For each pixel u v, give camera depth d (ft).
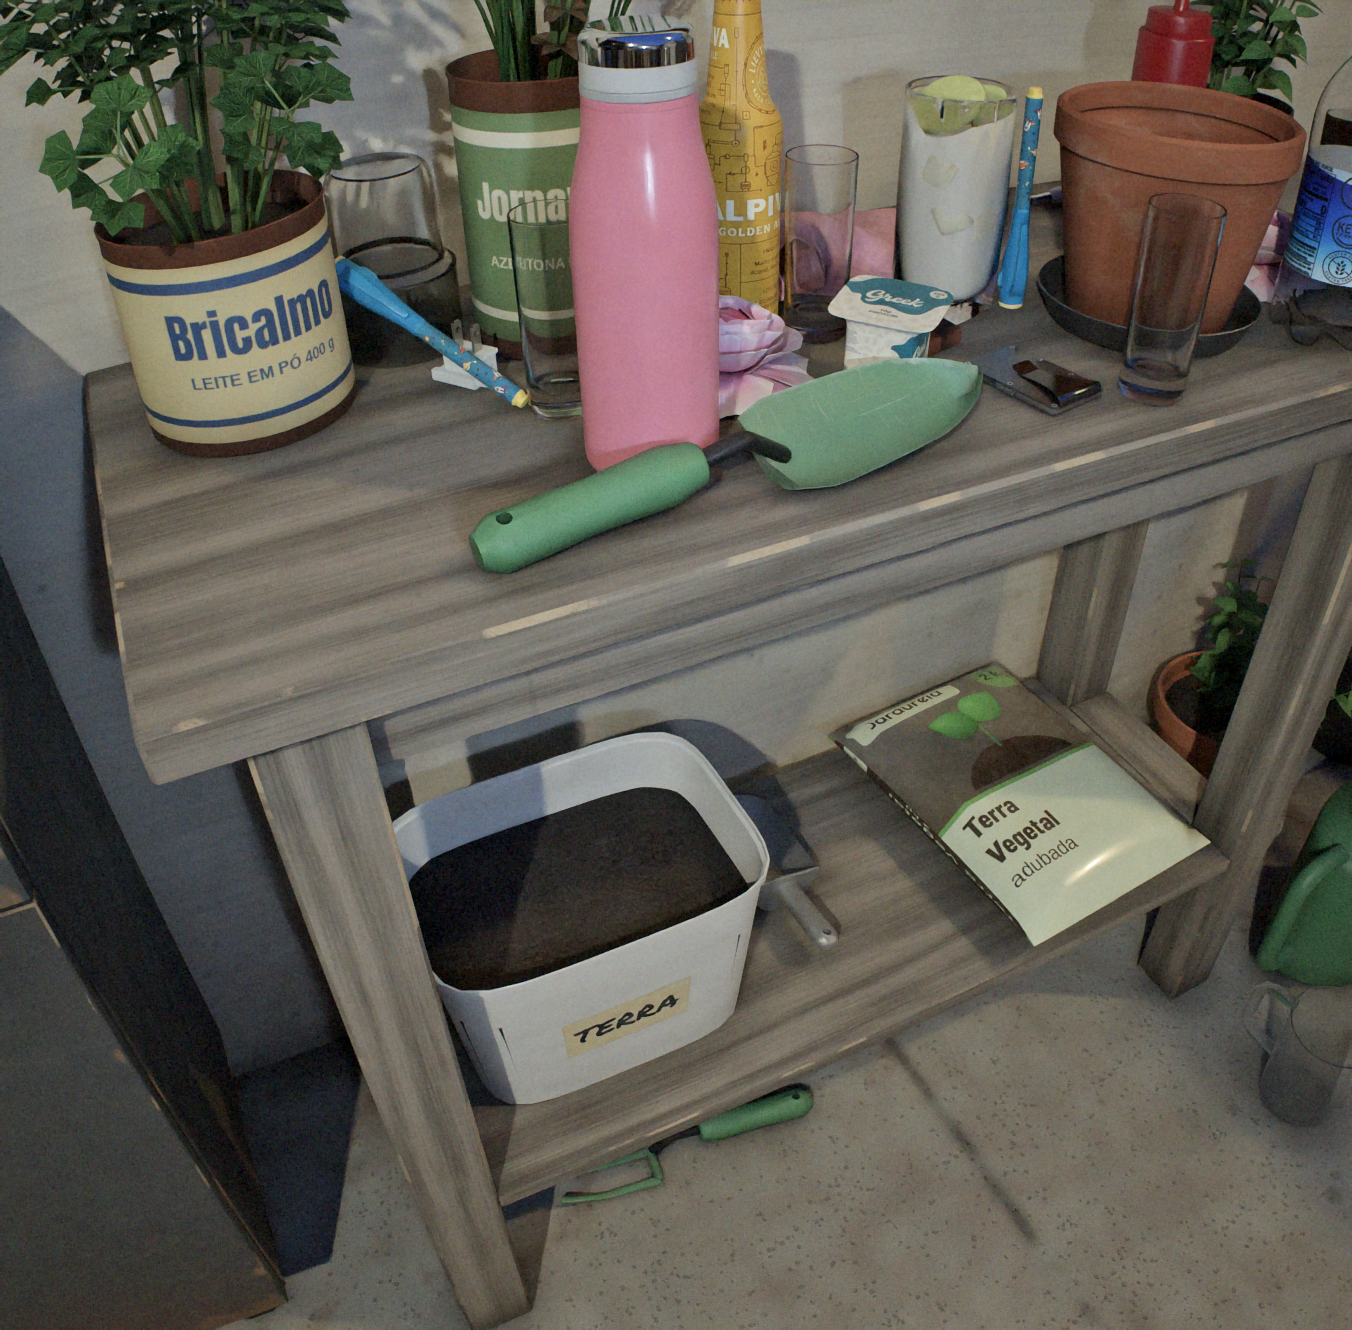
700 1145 3.883
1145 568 4.728
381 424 2.241
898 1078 4.062
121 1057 2.307
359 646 1.720
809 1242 3.609
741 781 4.359
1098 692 4.389
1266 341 2.495
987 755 3.821
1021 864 3.502
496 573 1.854
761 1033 3.319
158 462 2.159
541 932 3.017
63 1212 2.506
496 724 2.108
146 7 1.687
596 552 1.893
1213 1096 3.942
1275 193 2.208
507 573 1.840
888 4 2.865
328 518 1.989
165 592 1.836
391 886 2.135
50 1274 2.617
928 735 3.907
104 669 2.973
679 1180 3.786
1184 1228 3.576
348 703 1.700
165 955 3.252
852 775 4.102
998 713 3.979
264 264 1.979
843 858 3.814
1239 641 4.491
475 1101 3.160
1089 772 3.750
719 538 1.917
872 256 2.731
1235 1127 3.843
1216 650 4.234
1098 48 3.204
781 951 3.538
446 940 3.032
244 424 2.123
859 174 3.123
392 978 2.279
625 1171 3.813
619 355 1.873
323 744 1.886
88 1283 2.700
